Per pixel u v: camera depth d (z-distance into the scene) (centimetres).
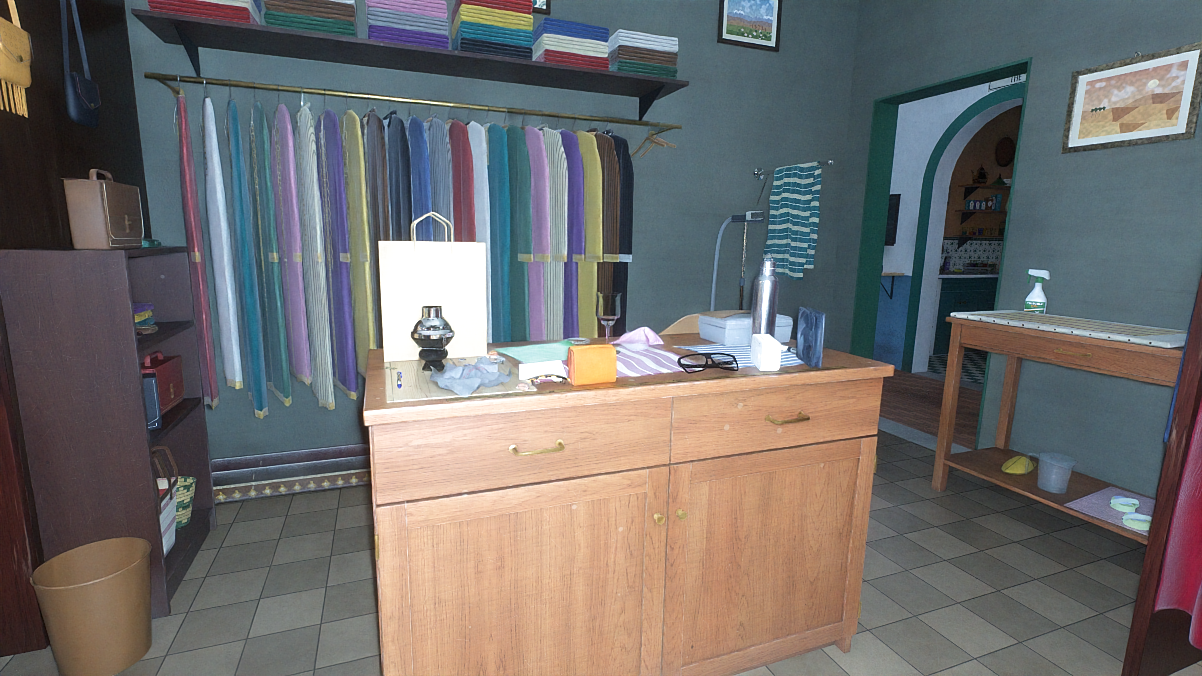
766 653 151.8
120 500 167.5
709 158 347.8
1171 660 158.6
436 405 106.9
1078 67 255.5
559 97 309.0
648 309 350.1
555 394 115.4
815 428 144.7
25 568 157.5
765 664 160.6
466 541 116.6
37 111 170.8
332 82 269.6
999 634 175.3
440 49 251.2
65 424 159.7
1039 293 269.4
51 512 162.0
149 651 162.1
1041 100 270.2
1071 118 257.3
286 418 286.8
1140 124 235.1
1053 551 223.4
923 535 233.9
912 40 332.9
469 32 256.5
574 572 127.0
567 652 129.9
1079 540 232.1
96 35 210.2
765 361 137.2
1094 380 255.2
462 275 145.2
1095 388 255.0
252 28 225.6
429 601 115.8
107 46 218.7
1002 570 209.8
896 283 537.0
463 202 255.9
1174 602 151.5
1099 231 250.9
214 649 163.4
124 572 150.9
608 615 132.3
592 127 318.4
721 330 171.4
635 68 288.1
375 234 249.9
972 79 306.9
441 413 107.5
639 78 286.3
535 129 265.4
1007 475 254.7
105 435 163.5
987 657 165.4
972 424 379.0
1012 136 662.2
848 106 378.4
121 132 227.2
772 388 137.6
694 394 127.4
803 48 358.7
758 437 138.5
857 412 149.0
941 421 272.3
